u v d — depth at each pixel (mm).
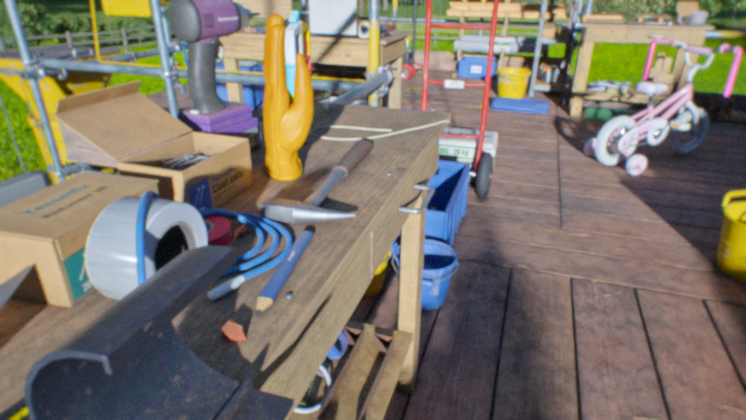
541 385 1483
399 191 789
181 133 749
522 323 1747
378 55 2357
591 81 18748
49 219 487
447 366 1551
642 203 2690
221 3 794
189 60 795
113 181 577
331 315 605
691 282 1994
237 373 406
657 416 1386
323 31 2475
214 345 436
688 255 2186
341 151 918
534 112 4431
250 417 360
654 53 25538
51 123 3444
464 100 4871
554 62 5955
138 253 419
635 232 2377
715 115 4162
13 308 483
